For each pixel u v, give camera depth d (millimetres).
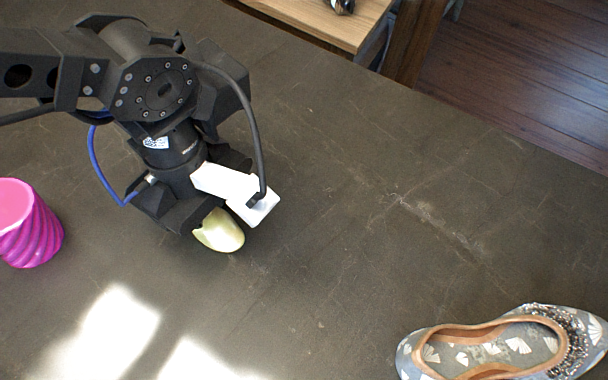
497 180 694
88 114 387
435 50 1920
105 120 413
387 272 615
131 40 379
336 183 673
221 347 556
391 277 612
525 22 2034
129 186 531
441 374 552
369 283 606
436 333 574
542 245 649
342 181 675
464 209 667
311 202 656
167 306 575
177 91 406
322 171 681
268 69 766
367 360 561
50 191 636
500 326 584
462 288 612
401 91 763
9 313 559
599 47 1991
